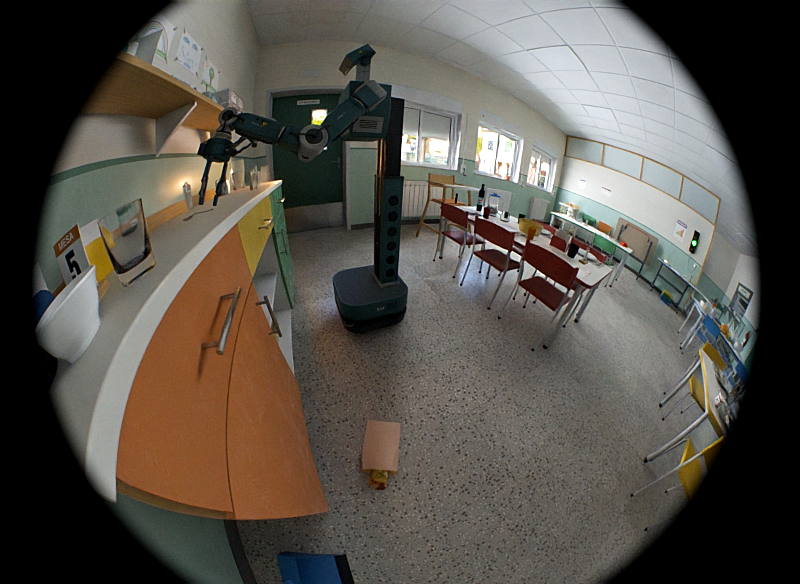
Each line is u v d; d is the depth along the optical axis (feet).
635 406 2.060
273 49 3.507
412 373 3.529
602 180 10.009
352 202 9.150
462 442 2.438
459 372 3.553
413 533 1.302
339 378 3.339
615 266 9.614
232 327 1.117
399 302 4.091
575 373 3.268
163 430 0.256
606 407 2.368
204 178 1.243
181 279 0.580
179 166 1.697
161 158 1.193
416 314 4.898
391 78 6.250
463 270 6.891
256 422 0.999
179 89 0.560
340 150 8.115
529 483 1.684
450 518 1.460
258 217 2.190
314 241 8.493
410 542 1.185
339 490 1.775
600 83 2.674
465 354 3.916
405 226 10.659
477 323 4.698
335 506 1.566
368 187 9.044
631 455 1.222
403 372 3.541
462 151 9.644
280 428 1.373
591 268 3.384
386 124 2.469
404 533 1.304
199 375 0.603
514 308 5.227
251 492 0.517
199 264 0.791
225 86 2.286
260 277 3.502
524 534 0.989
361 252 7.655
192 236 0.855
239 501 0.393
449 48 4.787
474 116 8.577
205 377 0.646
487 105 8.330
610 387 2.730
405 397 3.118
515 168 11.918
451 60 5.887
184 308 0.609
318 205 9.172
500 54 4.261
